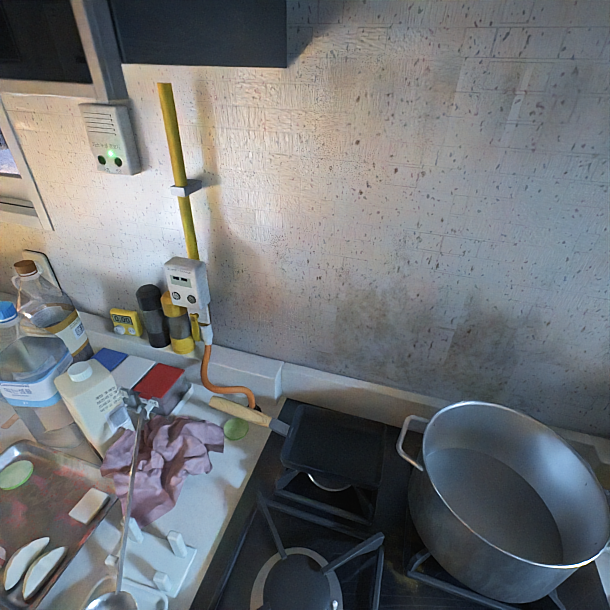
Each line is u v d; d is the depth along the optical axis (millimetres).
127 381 751
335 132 512
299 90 496
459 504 569
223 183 610
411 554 557
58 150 678
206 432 722
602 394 607
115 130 584
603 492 465
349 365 749
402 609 499
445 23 413
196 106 552
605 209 463
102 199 710
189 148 594
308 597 479
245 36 368
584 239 489
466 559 453
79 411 580
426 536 510
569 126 429
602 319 539
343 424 693
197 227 676
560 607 467
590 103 412
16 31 223
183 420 686
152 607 496
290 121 522
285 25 455
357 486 588
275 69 491
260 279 697
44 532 573
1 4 216
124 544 508
